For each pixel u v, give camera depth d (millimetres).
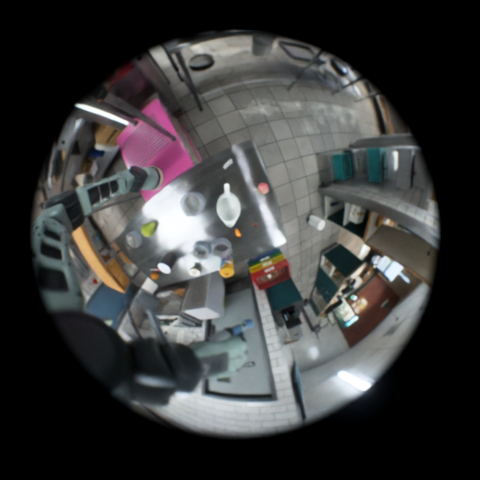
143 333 1369
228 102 660
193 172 381
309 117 705
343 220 1138
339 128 687
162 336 61
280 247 1767
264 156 1054
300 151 1000
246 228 531
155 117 338
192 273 614
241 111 739
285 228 1581
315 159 1039
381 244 495
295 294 1320
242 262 1871
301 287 2704
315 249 1901
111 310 1114
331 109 523
